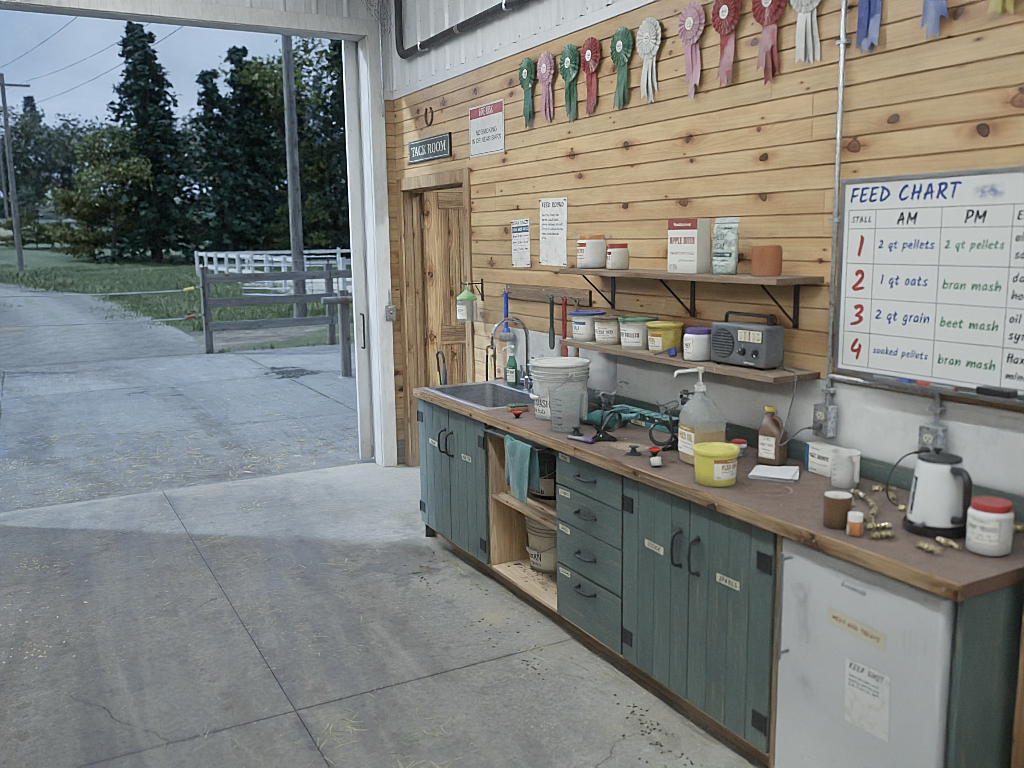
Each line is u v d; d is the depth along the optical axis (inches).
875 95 119.47
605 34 170.78
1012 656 94.16
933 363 114.87
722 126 145.31
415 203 266.92
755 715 115.94
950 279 111.73
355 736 128.17
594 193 178.74
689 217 154.37
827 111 126.63
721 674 121.39
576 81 180.77
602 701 136.73
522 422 167.30
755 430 143.94
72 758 123.79
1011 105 103.55
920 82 113.48
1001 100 104.53
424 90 245.42
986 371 108.63
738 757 121.59
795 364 136.15
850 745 102.64
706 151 149.15
